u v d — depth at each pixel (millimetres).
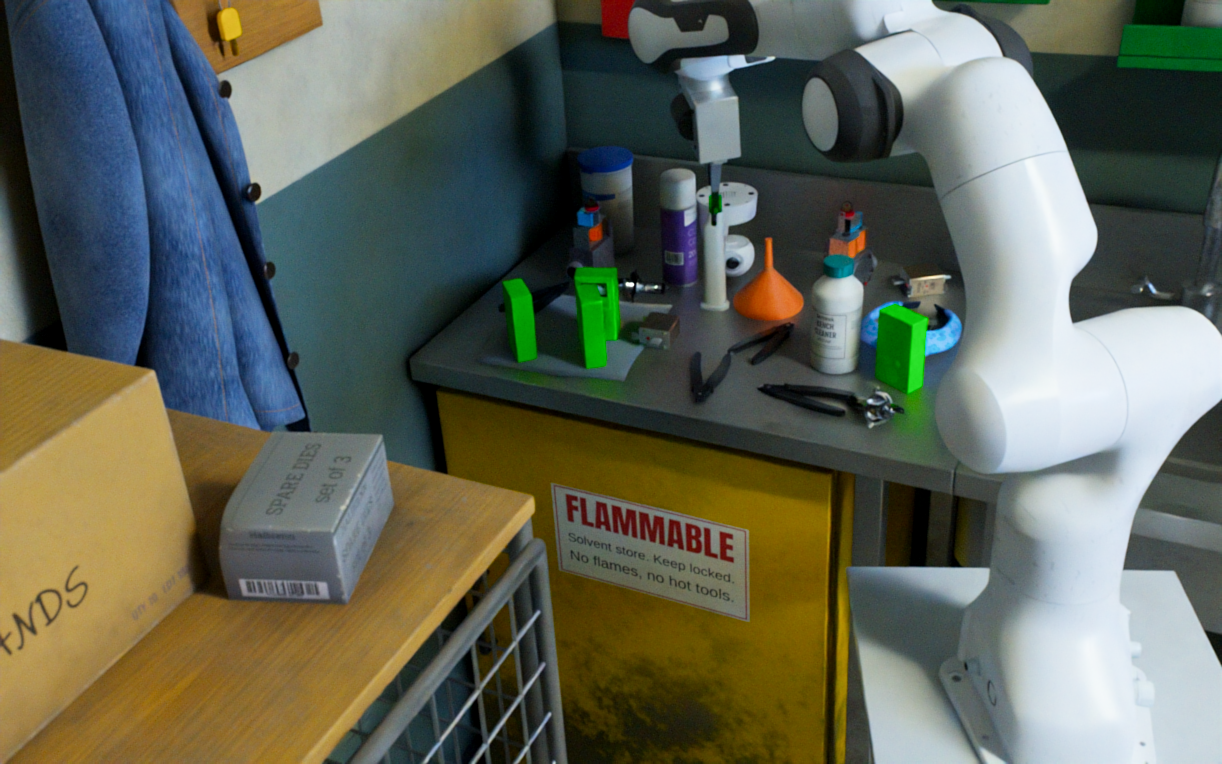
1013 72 1155
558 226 2218
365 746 783
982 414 1090
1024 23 1785
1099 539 1175
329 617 849
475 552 896
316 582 852
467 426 1909
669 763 2074
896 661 1360
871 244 2012
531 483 1908
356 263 1723
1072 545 1177
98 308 1204
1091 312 1841
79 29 1103
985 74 1151
